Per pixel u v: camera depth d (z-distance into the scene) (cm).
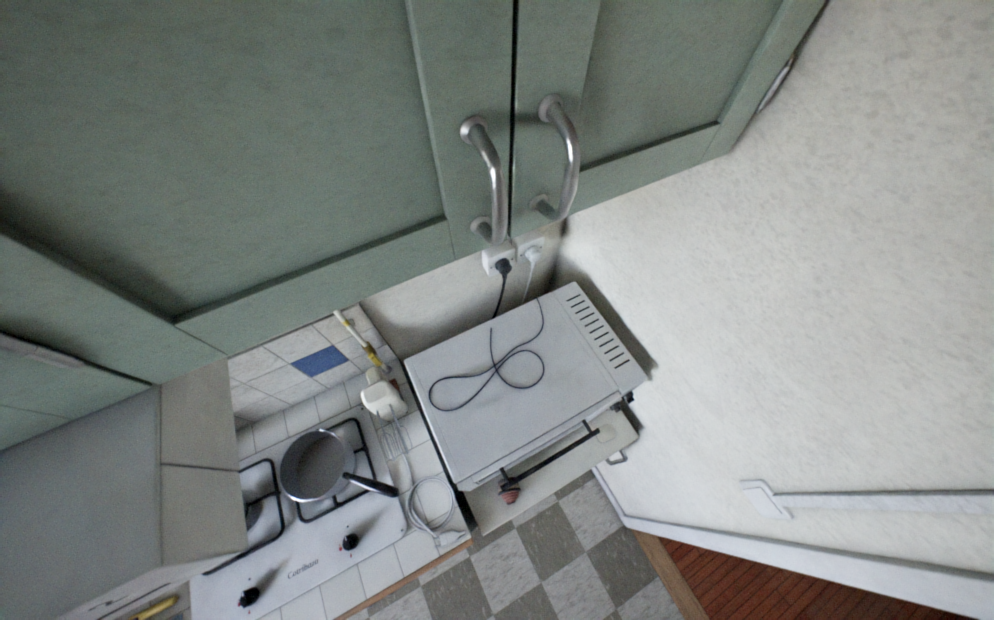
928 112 28.1
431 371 81.0
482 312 116.5
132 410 26.1
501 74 20.7
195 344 25.5
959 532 38.0
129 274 19.6
